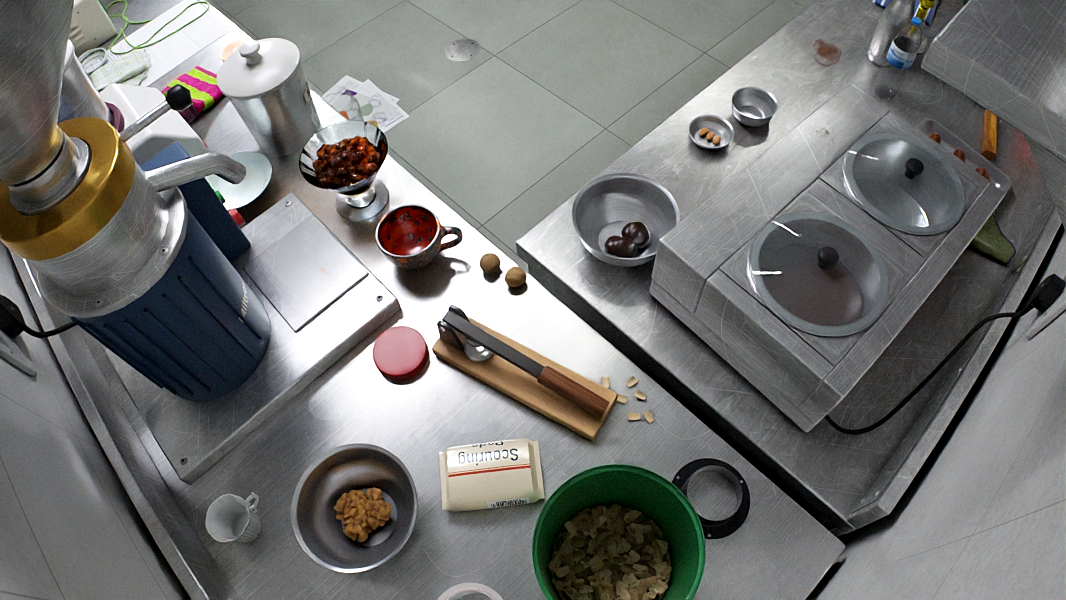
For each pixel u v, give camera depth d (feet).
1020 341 2.450
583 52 8.301
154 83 4.188
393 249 3.273
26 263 3.059
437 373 3.006
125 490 2.576
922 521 2.026
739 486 2.598
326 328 3.037
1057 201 1.529
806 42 4.059
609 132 7.567
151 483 2.600
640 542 2.550
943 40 1.269
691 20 8.574
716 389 2.904
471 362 2.937
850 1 4.289
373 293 3.121
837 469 2.688
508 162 7.401
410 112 7.889
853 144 2.941
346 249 3.258
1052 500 1.249
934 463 2.419
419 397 2.951
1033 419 1.715
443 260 3.314
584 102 7.833
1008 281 2.918
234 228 3.123
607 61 8.195
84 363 2.902
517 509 2.682
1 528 1.507
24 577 1.448
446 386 2.972
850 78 3.879
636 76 8.033
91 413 2.612
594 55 8.263
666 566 2.496
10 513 1.604
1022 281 2.730
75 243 1.874
